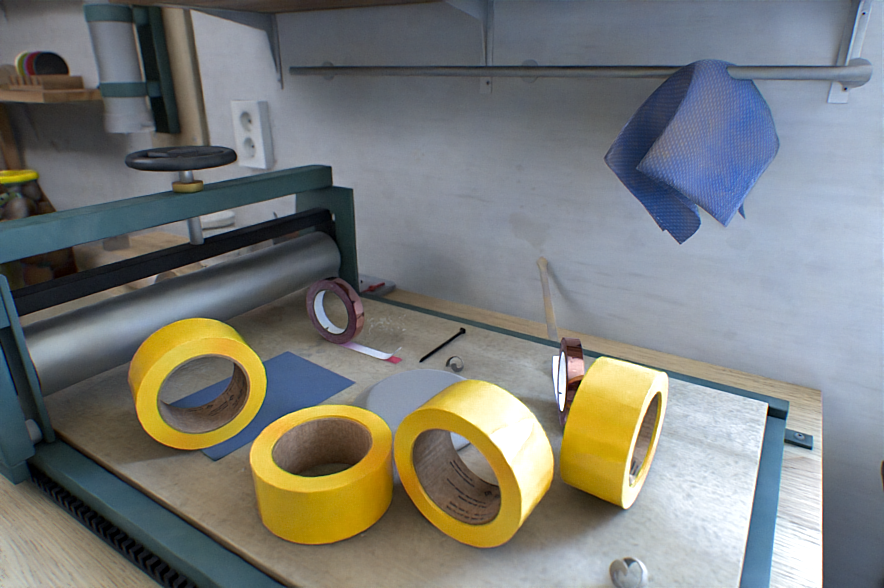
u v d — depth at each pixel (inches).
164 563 17.14
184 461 20.25
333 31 37.95
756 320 29.37
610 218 31.83
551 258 34.60
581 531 17.20
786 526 19.69
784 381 29.58
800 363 28.88
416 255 40.23
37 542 18.97
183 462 20.20
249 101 43.02
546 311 32.27
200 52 45.62
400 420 21.17
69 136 60.98
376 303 34.03
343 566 15.97
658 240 30.78
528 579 15.57
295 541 16.69
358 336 29.81
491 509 16.63
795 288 27.92
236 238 29.03
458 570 15.85
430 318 31.98
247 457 20.47
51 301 22.09
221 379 25.64
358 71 33.76
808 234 26.89
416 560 16.17
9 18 60.01
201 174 50.60
